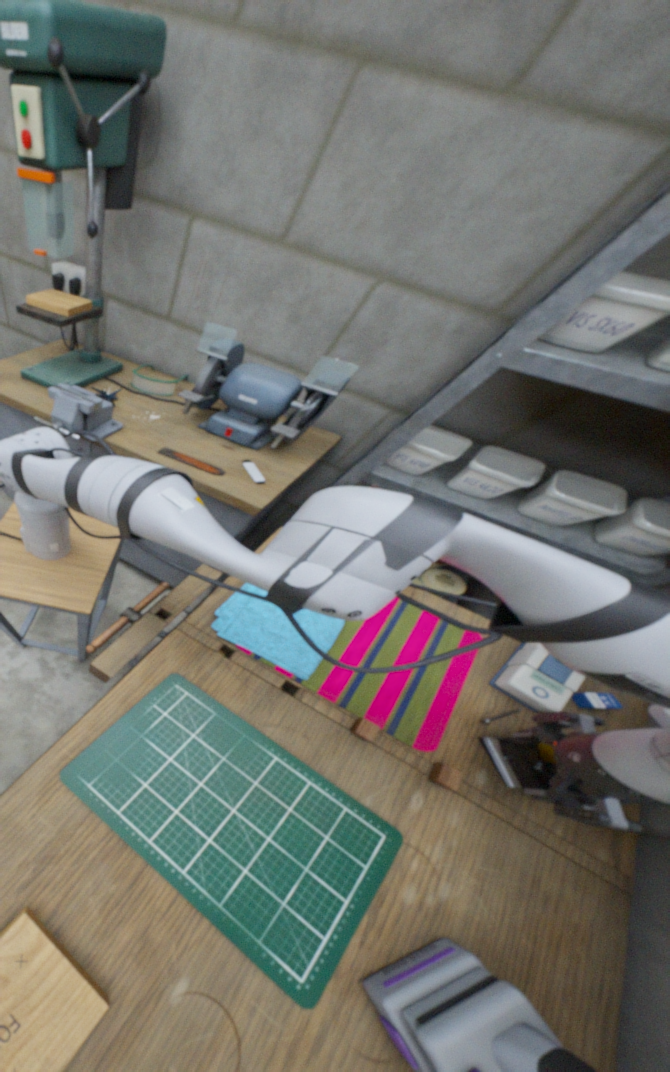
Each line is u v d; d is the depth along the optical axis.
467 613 0.566
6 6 0.496
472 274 0.633
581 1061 0.243
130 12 0.542
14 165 0.918
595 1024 0.317
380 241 0.664
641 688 0.180
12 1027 0.293
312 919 0.346
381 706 0.470
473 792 0.419
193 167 0.730
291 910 0.349
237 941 0.335
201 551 0.265
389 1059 0.300
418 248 0.645
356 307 0.758
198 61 0.620
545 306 0.443
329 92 0.570
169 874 0.361
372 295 0.728
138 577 1.587
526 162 0.523
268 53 0.574
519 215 0.560
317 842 0.382
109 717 0.450
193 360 1.058
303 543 0.213
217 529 0.279
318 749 0.439
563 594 0.180
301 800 0.404
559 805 0.355
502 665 0.516
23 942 0.321
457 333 0.701
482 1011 0.276
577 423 0.704
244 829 0.385
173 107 0.680
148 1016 0.308
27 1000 0.301
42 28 0.492
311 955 0.332
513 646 0.535
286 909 0.349
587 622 0.176
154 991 0.317
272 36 0.562
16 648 1.368
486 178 0.551
